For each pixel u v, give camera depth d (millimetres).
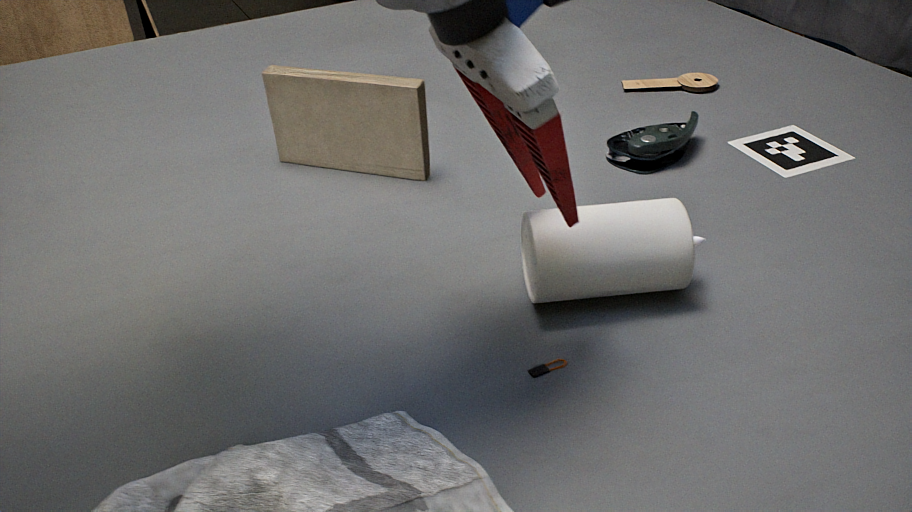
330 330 667
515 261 735
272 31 1298
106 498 534
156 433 581
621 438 555
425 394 600
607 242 638
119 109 1068
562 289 647
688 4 1305
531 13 531
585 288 649
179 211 840
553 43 1190
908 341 621
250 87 1108
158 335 673
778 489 513
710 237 751
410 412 585
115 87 1133
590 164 879
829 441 544
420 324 668
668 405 578
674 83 1031
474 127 970
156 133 1001
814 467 526
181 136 990
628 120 964
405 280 720
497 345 641
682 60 1111
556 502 514
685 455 540
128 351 658
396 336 656
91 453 568
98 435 582
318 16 1350
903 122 924
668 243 640
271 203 844
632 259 640
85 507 529
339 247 769
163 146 969
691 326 648
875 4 1048
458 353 636
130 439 577
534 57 495
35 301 721
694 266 715
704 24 1224
